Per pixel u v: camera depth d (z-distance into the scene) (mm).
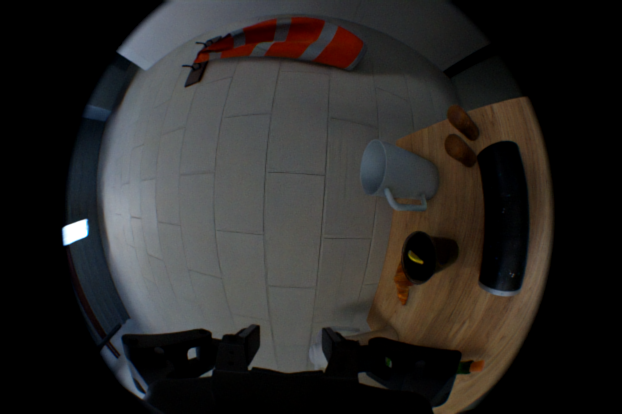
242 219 466
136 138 330
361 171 362
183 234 454
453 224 219
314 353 316
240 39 249
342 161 461
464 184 183
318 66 391
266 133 427
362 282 541
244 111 406
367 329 603
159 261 460
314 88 410
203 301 509
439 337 171
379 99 428
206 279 492
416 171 249
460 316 138
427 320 235
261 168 445
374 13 213
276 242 487
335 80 407
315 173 461
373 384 504
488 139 93
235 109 400
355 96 423
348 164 464
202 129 398
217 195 446
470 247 162
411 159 249
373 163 354
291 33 265
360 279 538
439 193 267
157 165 391
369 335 354
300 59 359
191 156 411
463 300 147
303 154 448
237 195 452
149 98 293
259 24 188
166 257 461
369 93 422
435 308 223
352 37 255
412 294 326
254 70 374
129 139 313
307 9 266
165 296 494
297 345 586
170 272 474
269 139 432
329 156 455
